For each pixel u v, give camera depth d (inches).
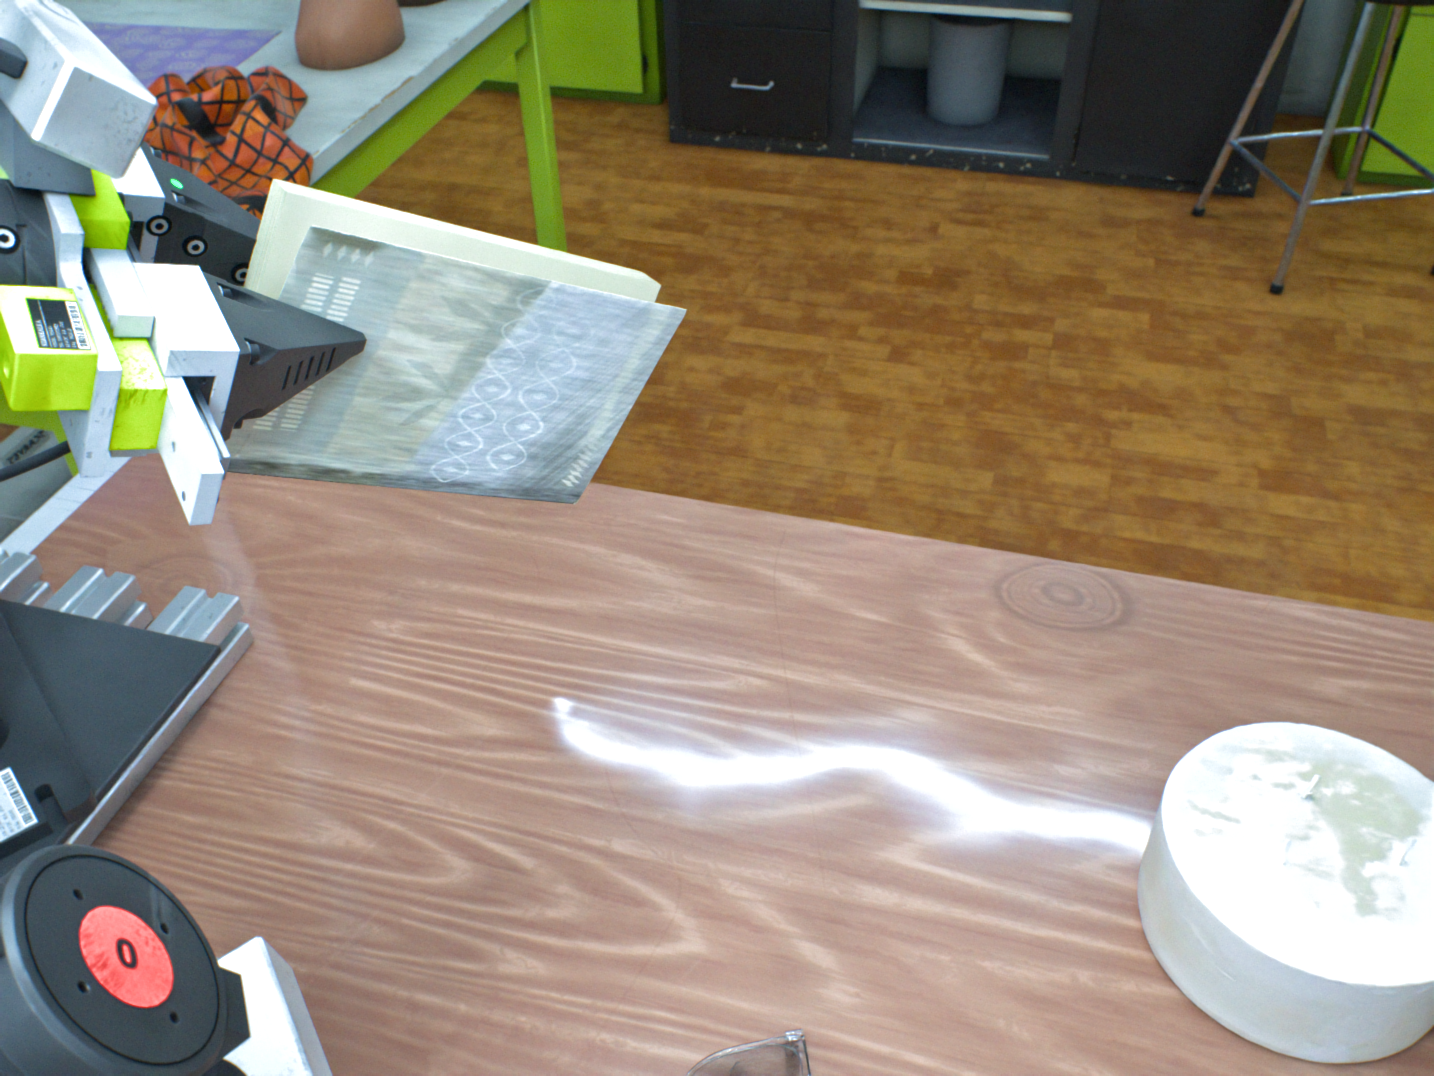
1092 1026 24.02
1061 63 141.28
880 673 31.11
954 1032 23.99
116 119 13.45
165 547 35.37
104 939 11.11
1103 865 26.75
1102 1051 23.64
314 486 37.35
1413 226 117.92
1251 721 29.68
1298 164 128.63
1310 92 136.55
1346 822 24.17
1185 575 82.10
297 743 29.81
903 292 110.68
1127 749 29.12
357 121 61.97
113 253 15.11
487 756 29.38
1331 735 25.75
